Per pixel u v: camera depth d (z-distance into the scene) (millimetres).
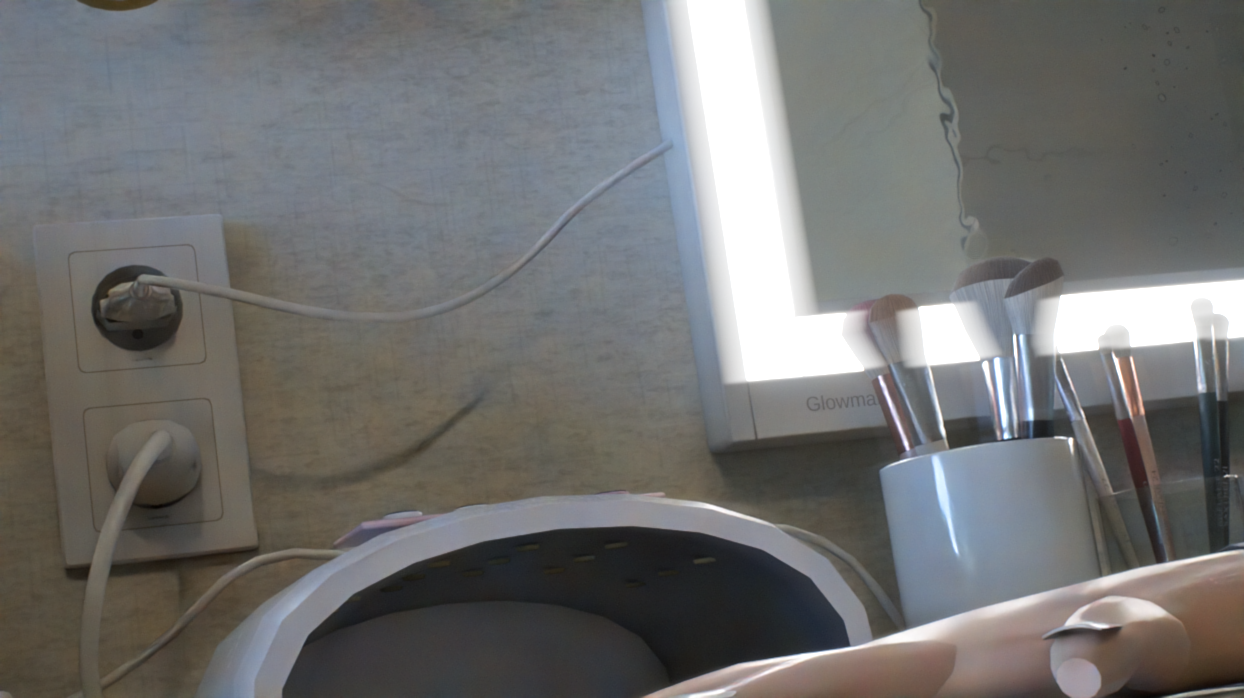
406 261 945
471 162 964
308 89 951
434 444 930
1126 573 572
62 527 873
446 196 957
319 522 910
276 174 939
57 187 913
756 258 949
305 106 949
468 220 957
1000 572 799
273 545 902
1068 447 822
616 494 646
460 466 931
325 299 932
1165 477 1019
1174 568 568
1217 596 559
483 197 962
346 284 936
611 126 985
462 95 970
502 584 748
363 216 945
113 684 873
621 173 954
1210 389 872
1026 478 806
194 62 941
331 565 610
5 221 904
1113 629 481
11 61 920
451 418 935
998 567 799
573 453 946
